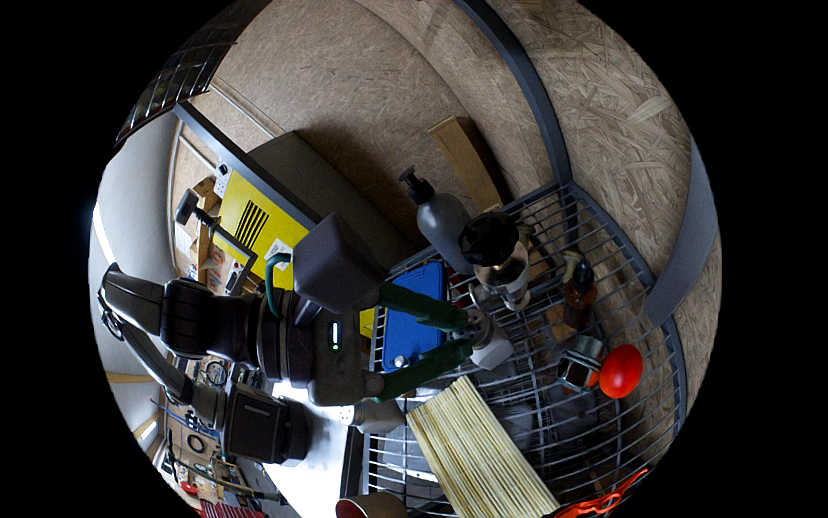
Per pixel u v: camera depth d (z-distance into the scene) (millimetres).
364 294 68
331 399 92
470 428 185
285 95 632
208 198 829
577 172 241
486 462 144
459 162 815
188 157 681
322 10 255
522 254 184
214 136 193
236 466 1773
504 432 158
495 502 97
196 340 68
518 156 530
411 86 676
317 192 816
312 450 311
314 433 342
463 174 860
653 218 88
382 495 157
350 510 133
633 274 168
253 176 278
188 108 114
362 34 434
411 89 689
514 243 158
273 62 449
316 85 628
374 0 195
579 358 128
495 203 961
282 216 692
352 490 227
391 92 701
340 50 494
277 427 326
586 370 115
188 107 113
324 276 55
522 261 180
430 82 656
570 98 128
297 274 56
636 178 95
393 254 1155
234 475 1380
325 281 56
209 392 248
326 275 55
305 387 95
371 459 238
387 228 1229
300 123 777
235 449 200
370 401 240
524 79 160
